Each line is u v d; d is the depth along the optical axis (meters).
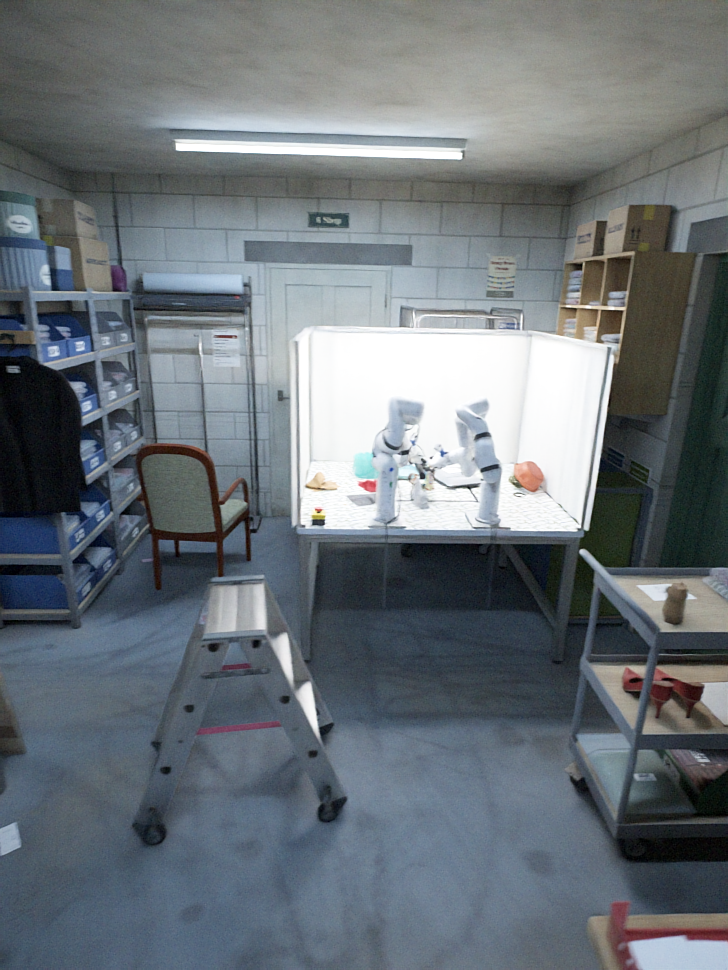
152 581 3.829
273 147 3.047
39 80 2.324
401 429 2.717
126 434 4.031
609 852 2.019
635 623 1.804
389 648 3.159
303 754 2.049
